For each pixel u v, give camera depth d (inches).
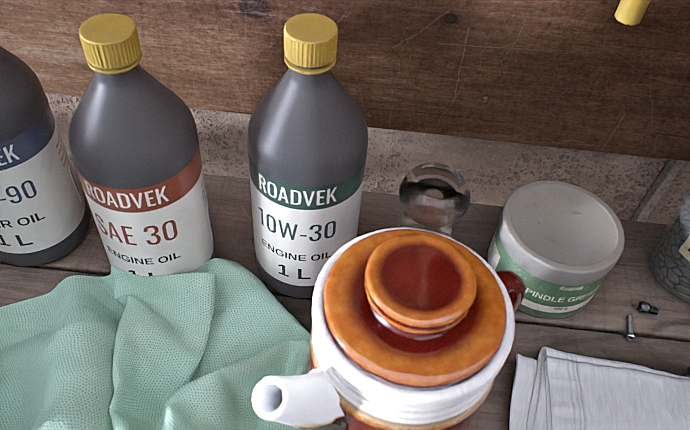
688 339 21.07
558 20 19.41
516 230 20.06
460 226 23.65
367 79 21.77
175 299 19.92
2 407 17.99
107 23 14.98
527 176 27.37
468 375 12.94
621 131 22.34
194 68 22.16
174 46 21.55
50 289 20.94
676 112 21.50
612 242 19.95
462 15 19.61
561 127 22.47
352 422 14.46
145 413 17.67
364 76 21.69
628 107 21.55
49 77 23.12
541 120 22.33
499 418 18.81
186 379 18.55
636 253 23.23
